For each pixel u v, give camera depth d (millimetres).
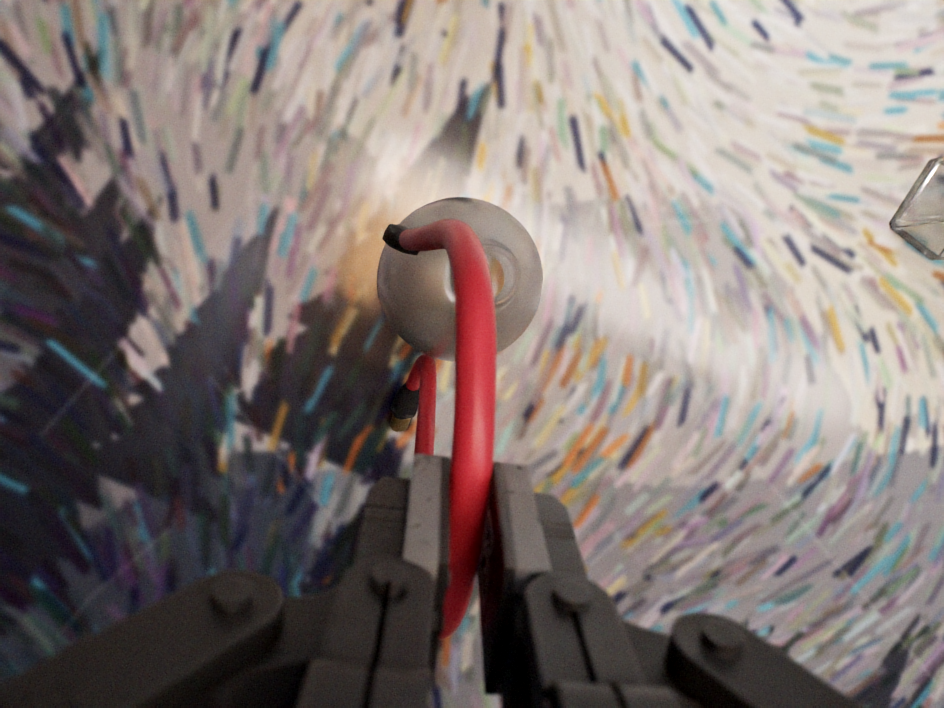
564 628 88
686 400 450
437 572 101
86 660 74
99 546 411
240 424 415
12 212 387
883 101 448
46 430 401
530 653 87
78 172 390
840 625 481
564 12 416
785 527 468
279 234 407
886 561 481
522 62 416
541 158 423
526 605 92
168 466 411
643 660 92
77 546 409
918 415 473
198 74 393
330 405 421
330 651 79
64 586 410
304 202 407
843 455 469
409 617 87
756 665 86
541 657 83
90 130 388
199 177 398
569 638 87
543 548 107
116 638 77
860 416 468
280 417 417
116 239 396
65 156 388
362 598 89
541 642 85
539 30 415
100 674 72
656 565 459
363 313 418
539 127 421
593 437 444
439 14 407
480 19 410
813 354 459
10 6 377
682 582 462
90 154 390
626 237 435
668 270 440
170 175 396
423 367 330
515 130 419
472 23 410
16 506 402
